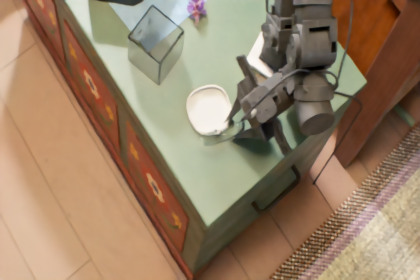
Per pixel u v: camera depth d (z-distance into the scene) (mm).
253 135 1114
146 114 1163
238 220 1385
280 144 1102
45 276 1543
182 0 1247
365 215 1670
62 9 1328
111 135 1498
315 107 988
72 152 1654
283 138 1096
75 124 1680
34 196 1606
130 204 1625
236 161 1150
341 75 1229
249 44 1230
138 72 1188
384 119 1775
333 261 1621
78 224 1595
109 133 1507
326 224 1652
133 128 1279
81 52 1346
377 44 1326
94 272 1559
